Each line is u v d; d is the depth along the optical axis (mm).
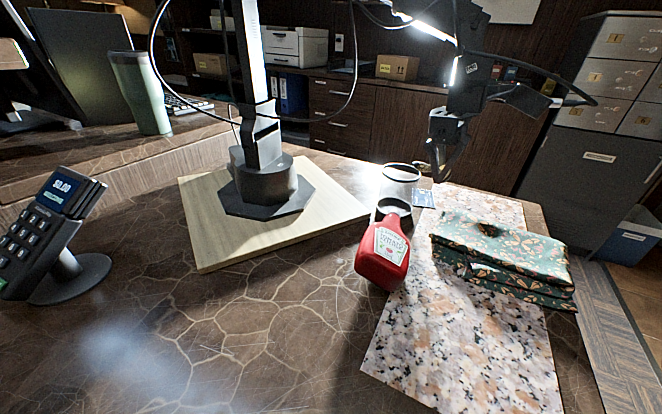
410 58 1627
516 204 655
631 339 1243
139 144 586
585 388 308
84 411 264
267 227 501
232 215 524
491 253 466
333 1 1746
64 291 370
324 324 357
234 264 439
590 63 1247
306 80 2388
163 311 360
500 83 1614
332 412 275
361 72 1814
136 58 548
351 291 406
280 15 2151
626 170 1376
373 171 770
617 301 1428
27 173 453
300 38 1809
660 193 1698
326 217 539
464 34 328
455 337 352
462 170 1722
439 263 467
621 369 1123
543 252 475
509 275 429
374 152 1936
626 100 1254
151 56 369
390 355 327
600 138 1361
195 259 424
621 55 1192
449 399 290
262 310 370
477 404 288
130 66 550
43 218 343
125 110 685
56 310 353
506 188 1657
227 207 533
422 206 624
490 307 395
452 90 372
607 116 1309
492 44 1700
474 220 544
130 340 325
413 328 359
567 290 404
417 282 427
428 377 308
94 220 513
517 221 592
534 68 303
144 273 412
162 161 633
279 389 290
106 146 567
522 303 404
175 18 2192
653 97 1211
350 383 299
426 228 551
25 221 349
